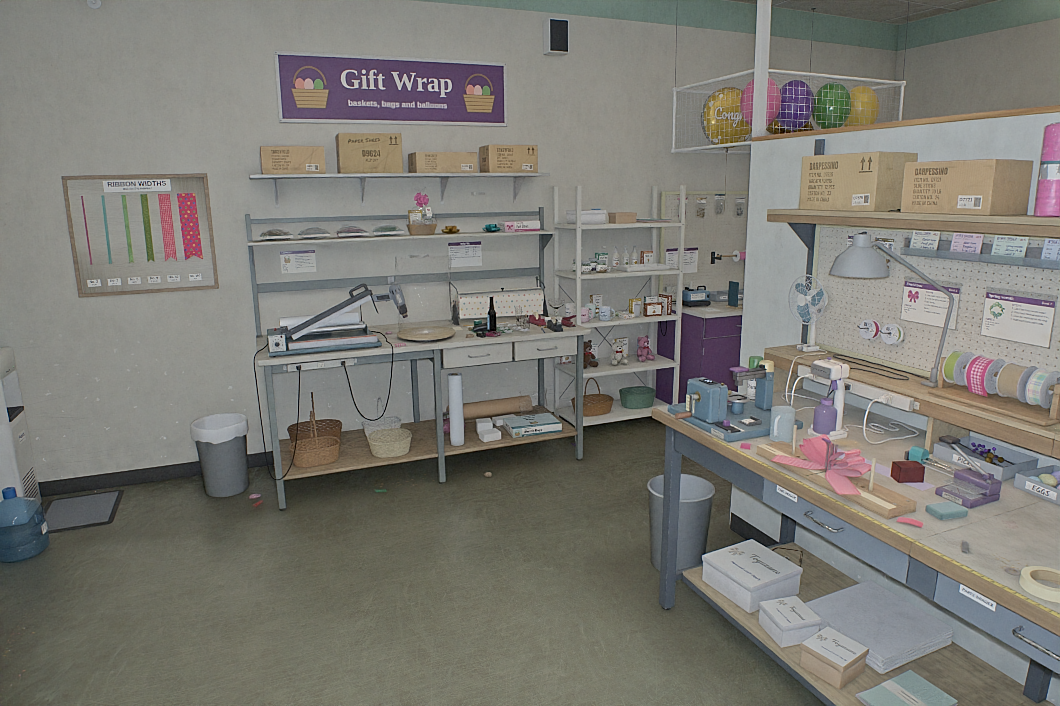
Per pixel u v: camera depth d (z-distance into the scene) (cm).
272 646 267.0
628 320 484.6
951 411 208.1
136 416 414.7
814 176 250.3
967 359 212.7
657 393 553.1
